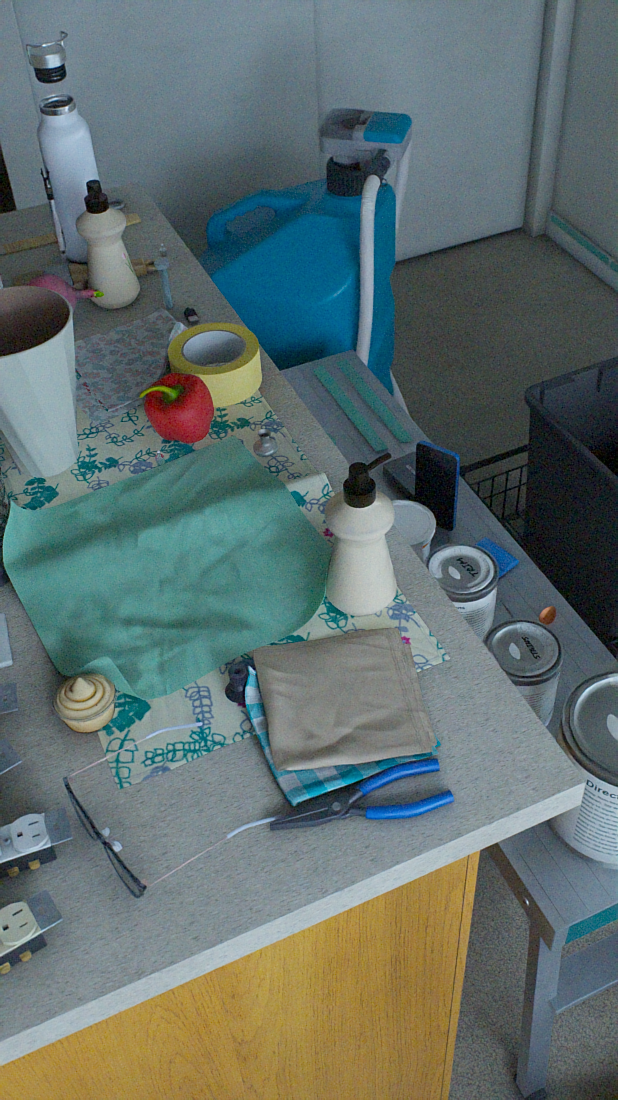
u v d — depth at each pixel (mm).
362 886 917
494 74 3047
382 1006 1167
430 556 1582
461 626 1102
